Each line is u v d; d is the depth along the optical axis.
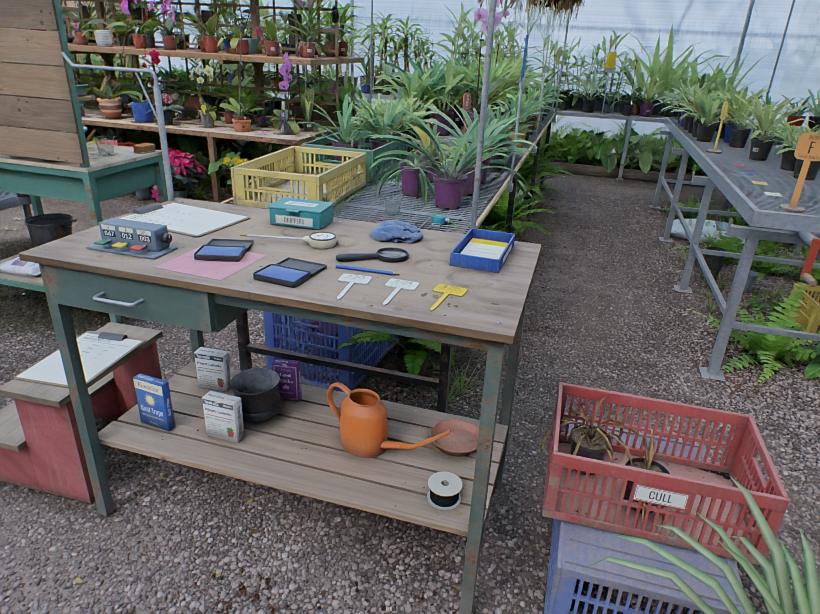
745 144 3.894
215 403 1.665
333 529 1.765
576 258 4.139
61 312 1.490
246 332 2.297
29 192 2.679
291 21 5.124
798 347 2.857
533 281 3.695
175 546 1.684
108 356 1.842
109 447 2.064
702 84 6.192
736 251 4.181
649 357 2.844
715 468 1.610
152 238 1.420
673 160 6.408
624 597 1.591
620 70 6.720
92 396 2.018
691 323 3.228
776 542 0.538
